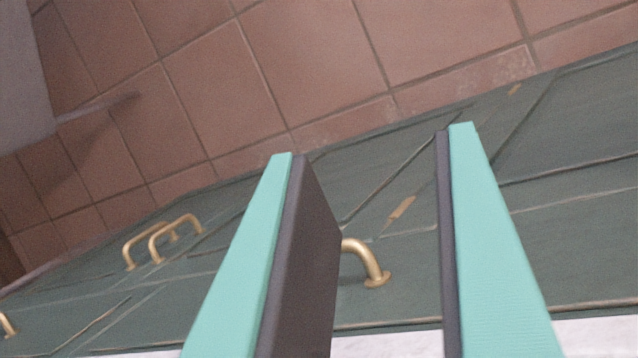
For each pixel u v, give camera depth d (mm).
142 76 1660
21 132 1372
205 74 1535
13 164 2193
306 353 70
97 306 780
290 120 1451
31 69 1365
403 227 563
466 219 63
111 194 1949
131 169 1844
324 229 84
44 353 675
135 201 1895
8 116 1336
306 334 71
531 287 55
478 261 59
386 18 1221
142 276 854
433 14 1167
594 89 760
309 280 75
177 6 1497
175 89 1615
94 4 1649
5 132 1338
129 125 1769
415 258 467
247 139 1546
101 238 1818
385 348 320
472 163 69
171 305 636
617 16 1006
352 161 1010
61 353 660
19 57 1334
